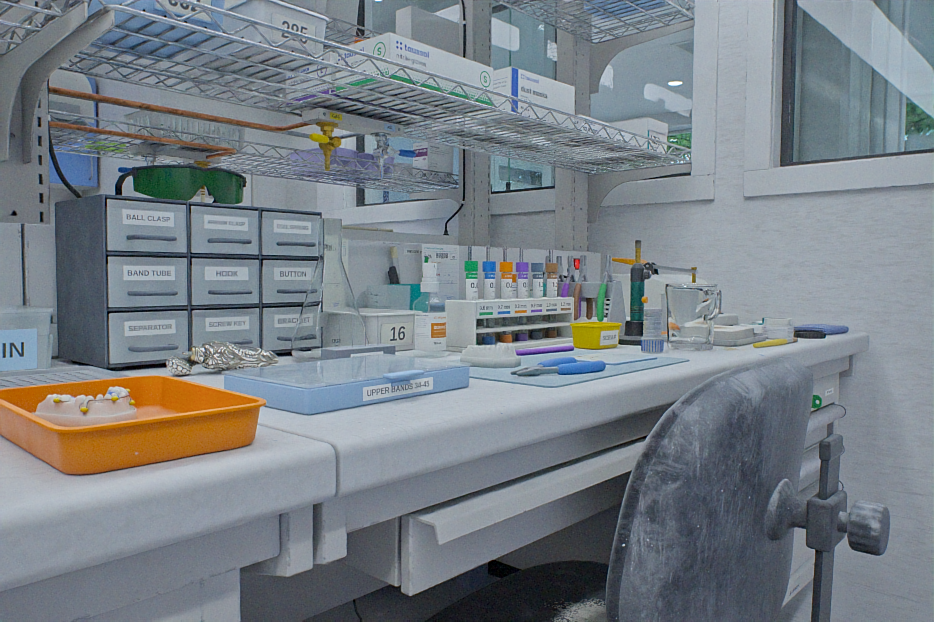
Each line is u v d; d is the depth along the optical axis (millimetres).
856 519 745
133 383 601
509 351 894
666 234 1862
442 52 1134
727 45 1739
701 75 1773
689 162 1740
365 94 1135
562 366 824
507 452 681
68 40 833
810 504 764
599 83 1922
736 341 1191
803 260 1638
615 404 764
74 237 889
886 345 1531
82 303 879
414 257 1440
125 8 757
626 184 1922
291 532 497
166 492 406
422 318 1004
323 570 1312
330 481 490
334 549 525
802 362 1208
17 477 410
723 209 1759
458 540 653
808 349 1230
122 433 421
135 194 3991
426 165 2125
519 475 696
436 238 2116
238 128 1681
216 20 834
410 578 611
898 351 1516
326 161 1222
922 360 1487
